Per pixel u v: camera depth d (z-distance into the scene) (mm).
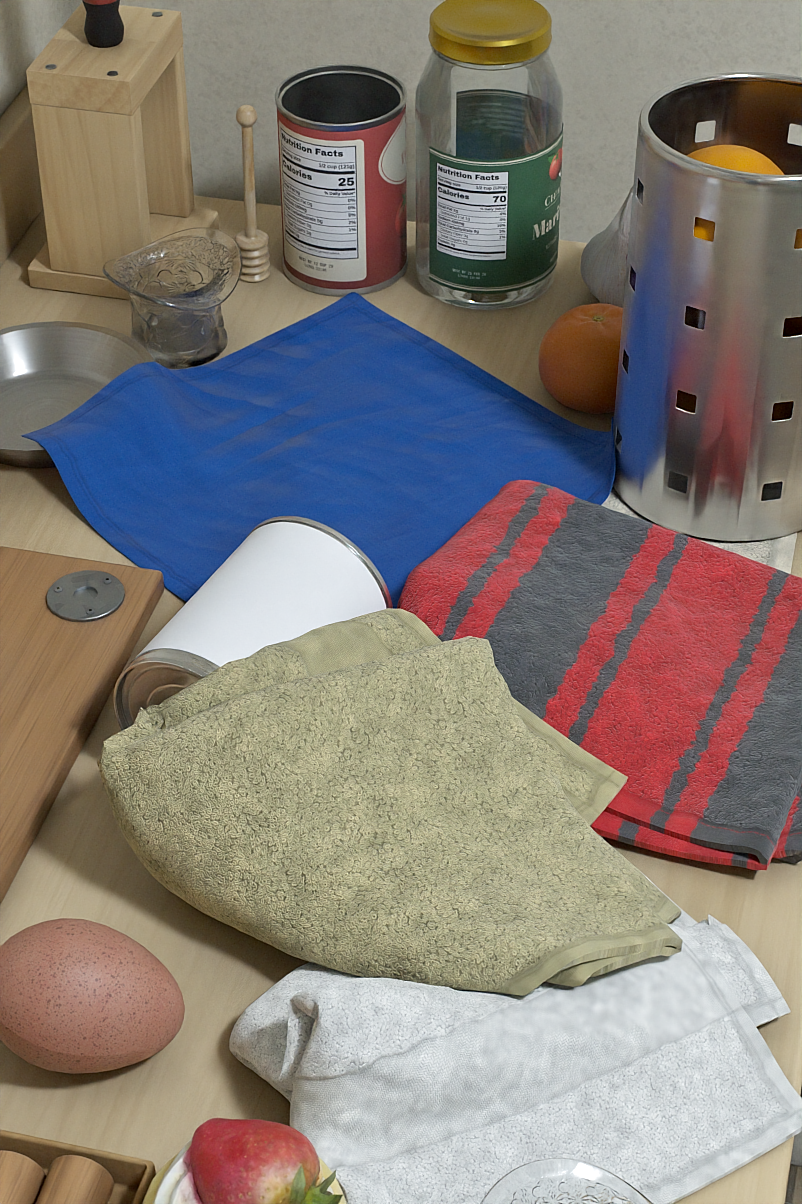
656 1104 871
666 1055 879
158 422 1220
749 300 1075
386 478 1202
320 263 1338
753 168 1069
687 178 1055
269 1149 795
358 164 1296
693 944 918
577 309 1245
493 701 971
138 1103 895
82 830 1011
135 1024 879
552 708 1020
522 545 1085
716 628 1067
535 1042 863
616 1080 871
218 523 1179
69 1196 829
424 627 1018
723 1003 905
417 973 892
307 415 1250
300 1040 857
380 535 1164
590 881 915
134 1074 906
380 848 925
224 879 929
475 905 900
